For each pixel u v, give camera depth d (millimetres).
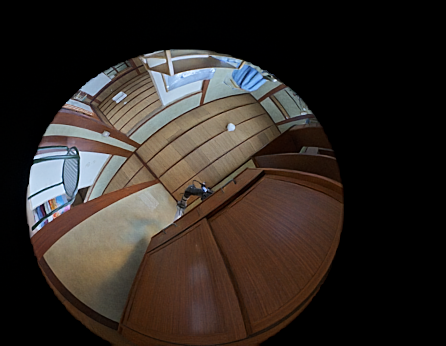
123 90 1013
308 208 108
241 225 290
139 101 1383
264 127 1581
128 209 772
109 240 441
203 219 456
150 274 346
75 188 492
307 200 119
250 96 1137
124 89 996
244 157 1981
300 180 168
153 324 107
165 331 80
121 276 350
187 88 779
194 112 1619
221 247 274
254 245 199
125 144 1424
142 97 1327
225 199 447
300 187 162
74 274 128
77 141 439
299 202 146
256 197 332
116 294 243
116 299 219
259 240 197
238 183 478
